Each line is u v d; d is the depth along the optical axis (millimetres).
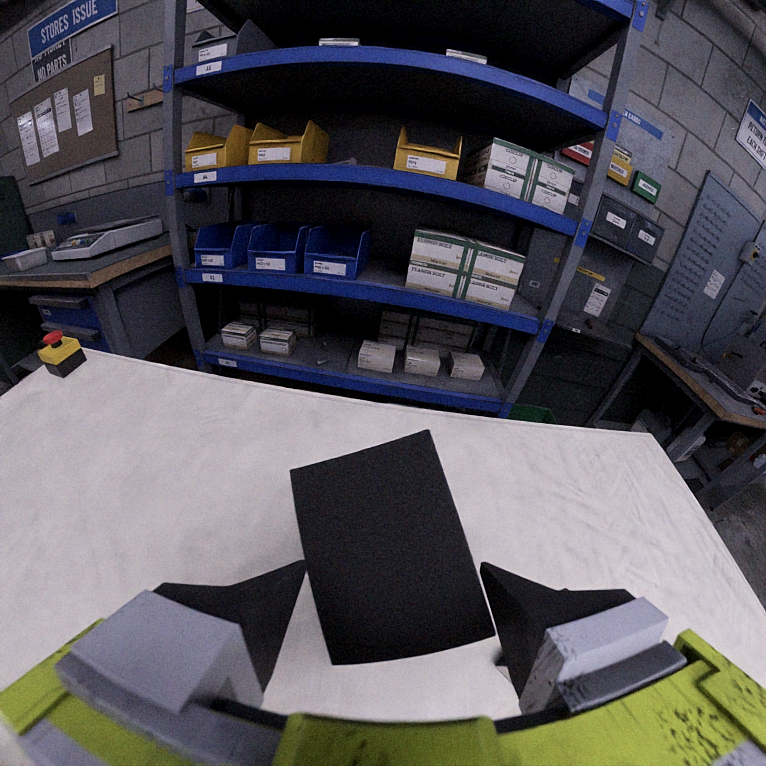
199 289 950
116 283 506
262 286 693
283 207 903
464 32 428
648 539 234
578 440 393
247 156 565
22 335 956
